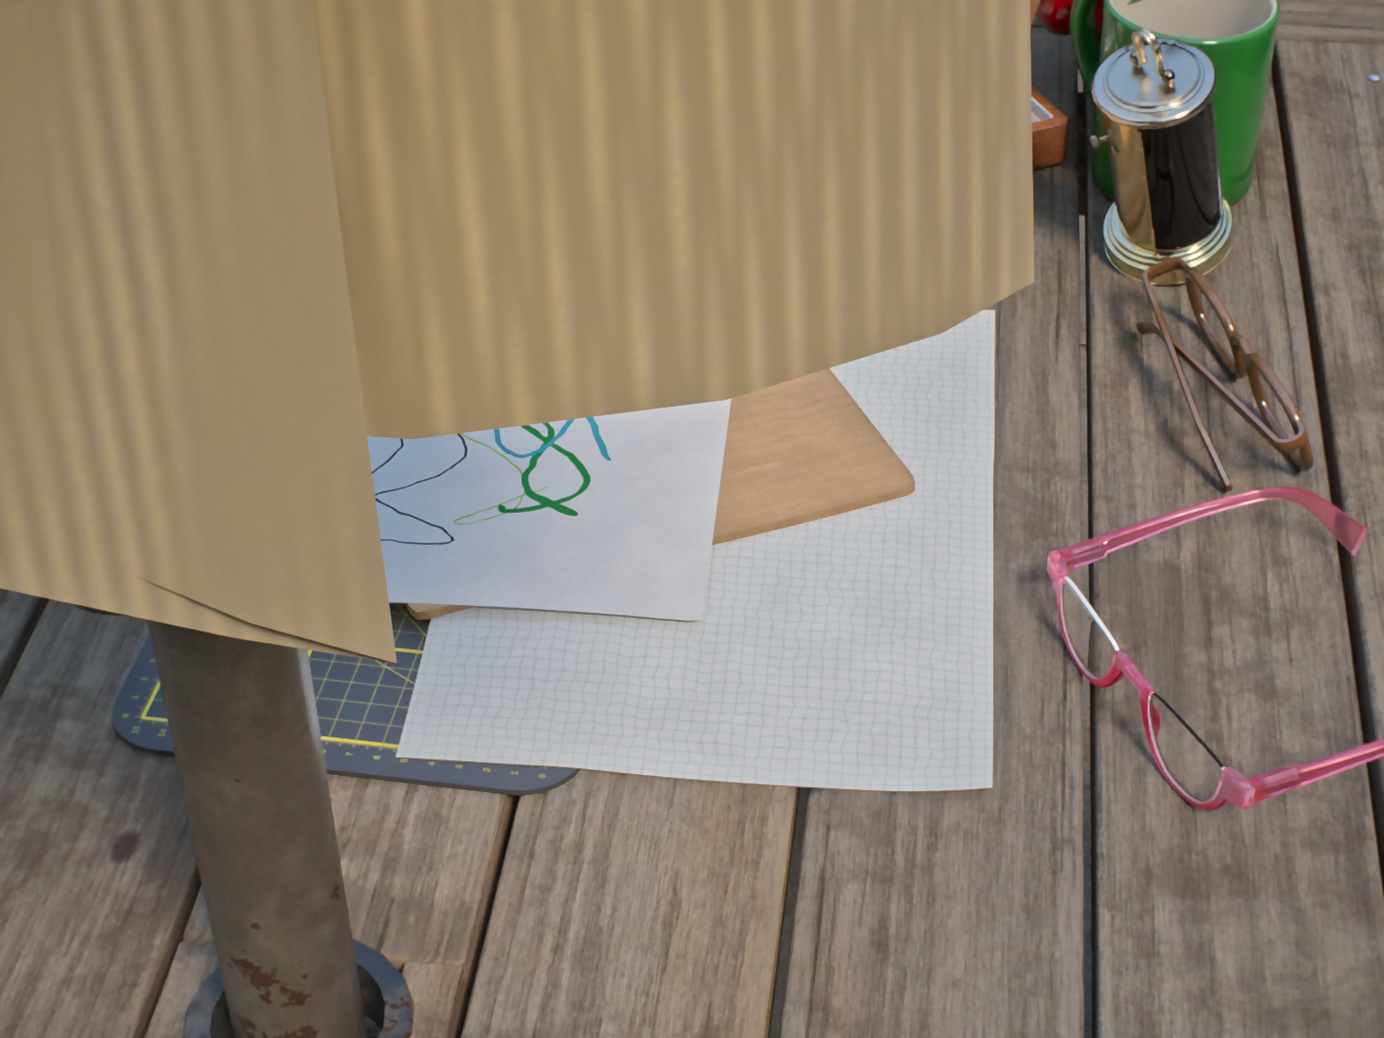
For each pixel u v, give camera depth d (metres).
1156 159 1.038
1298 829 0.828
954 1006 0.771
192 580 0.426
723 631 0.905
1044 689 0.885
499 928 0.799
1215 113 1.096
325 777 0.702
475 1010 0.772
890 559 0.938
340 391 0.394
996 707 0.878
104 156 0.376
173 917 0.806
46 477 0.420
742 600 0.919
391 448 0.986
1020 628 0.912
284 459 0.404
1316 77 1.241
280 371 0.393
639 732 0.867
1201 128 1.032
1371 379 1.033
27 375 0.407
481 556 0.932
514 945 0.793
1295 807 0.837
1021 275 0.520
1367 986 0.774
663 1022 0.767
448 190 0.428
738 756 0.859
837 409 1.008
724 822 0.836
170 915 0.806
